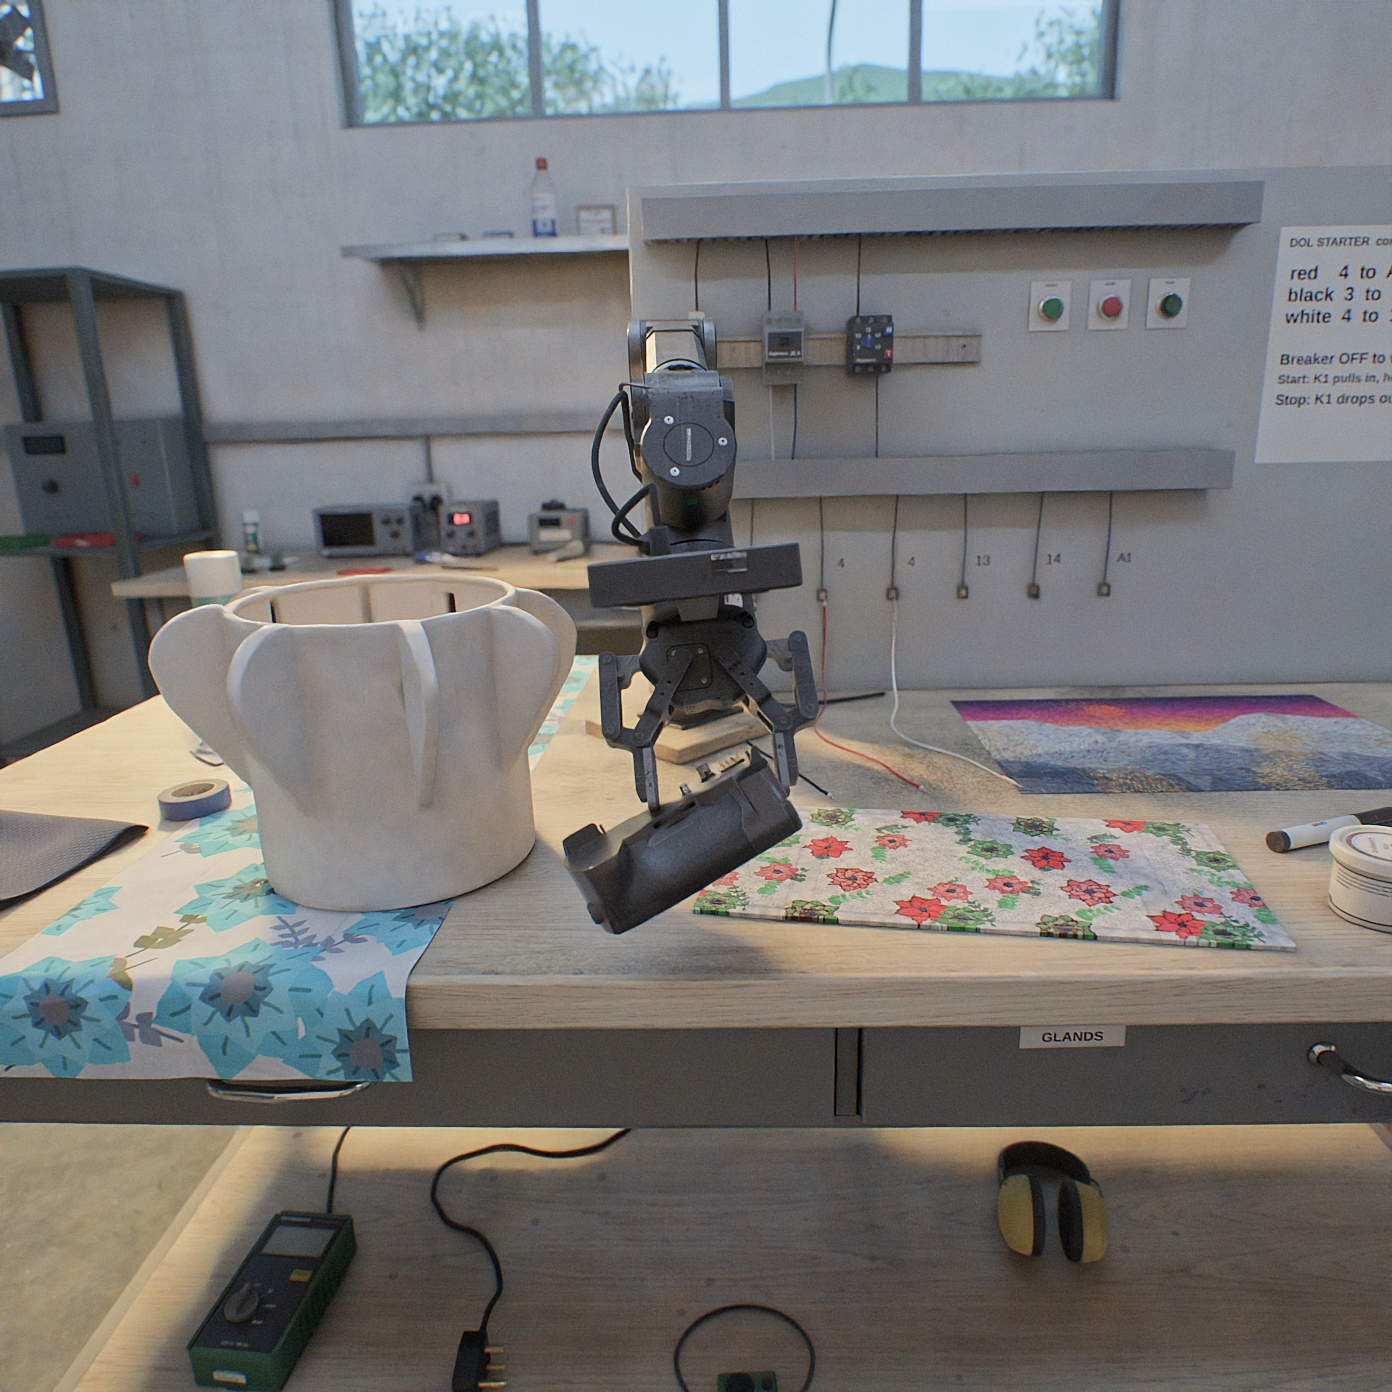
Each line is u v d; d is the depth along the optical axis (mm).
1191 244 1102
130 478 3016
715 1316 1072
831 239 1113
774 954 637
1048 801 879
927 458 1136
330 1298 1098
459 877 722
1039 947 637
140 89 2900
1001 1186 1217
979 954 630
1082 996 605
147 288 2861
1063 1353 1016
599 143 2906
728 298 1134
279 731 643
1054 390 1150
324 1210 1234
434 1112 711
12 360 3079
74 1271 1434
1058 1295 1085
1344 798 866
